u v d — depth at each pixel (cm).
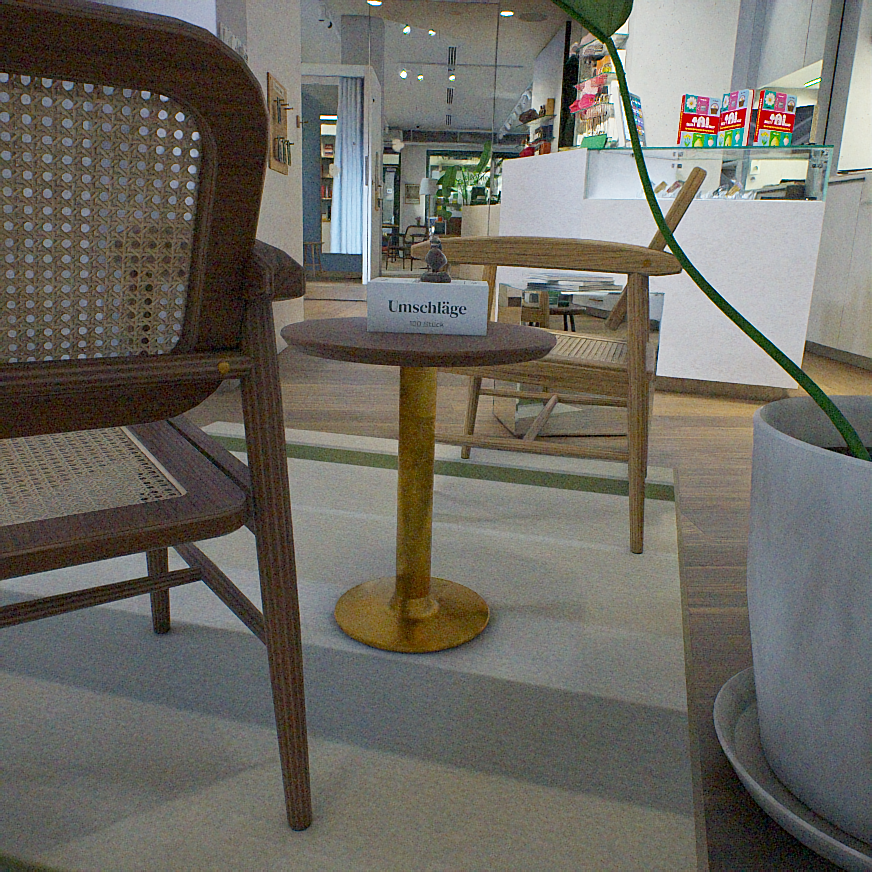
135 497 70.2
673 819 81.9
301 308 448.5
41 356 62.6
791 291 289.4
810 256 284.4
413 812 81.6
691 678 109.2
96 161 55.6
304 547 148.8
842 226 414.2
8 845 75.6
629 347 143.4
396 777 86.8
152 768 86.9
